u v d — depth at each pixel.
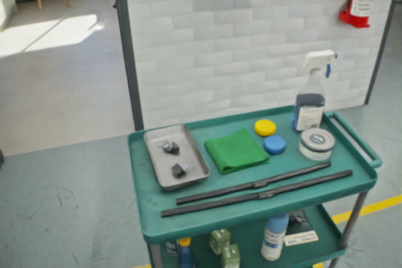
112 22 4.196
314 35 2.211
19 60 3.440
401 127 2.497
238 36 2.073
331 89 2.533
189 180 0.911
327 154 1.013
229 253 1.058
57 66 3.299
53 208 1.923
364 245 1.715
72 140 2.403
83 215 1.888
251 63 2.211
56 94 2.889
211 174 0.983
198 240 1.196
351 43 2.330
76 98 2.833
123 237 1.778
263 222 1.253
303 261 1.123
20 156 2.271
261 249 1.149
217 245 1.111
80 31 3.998
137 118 2.218
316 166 0.983
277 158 1.033
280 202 0.900
